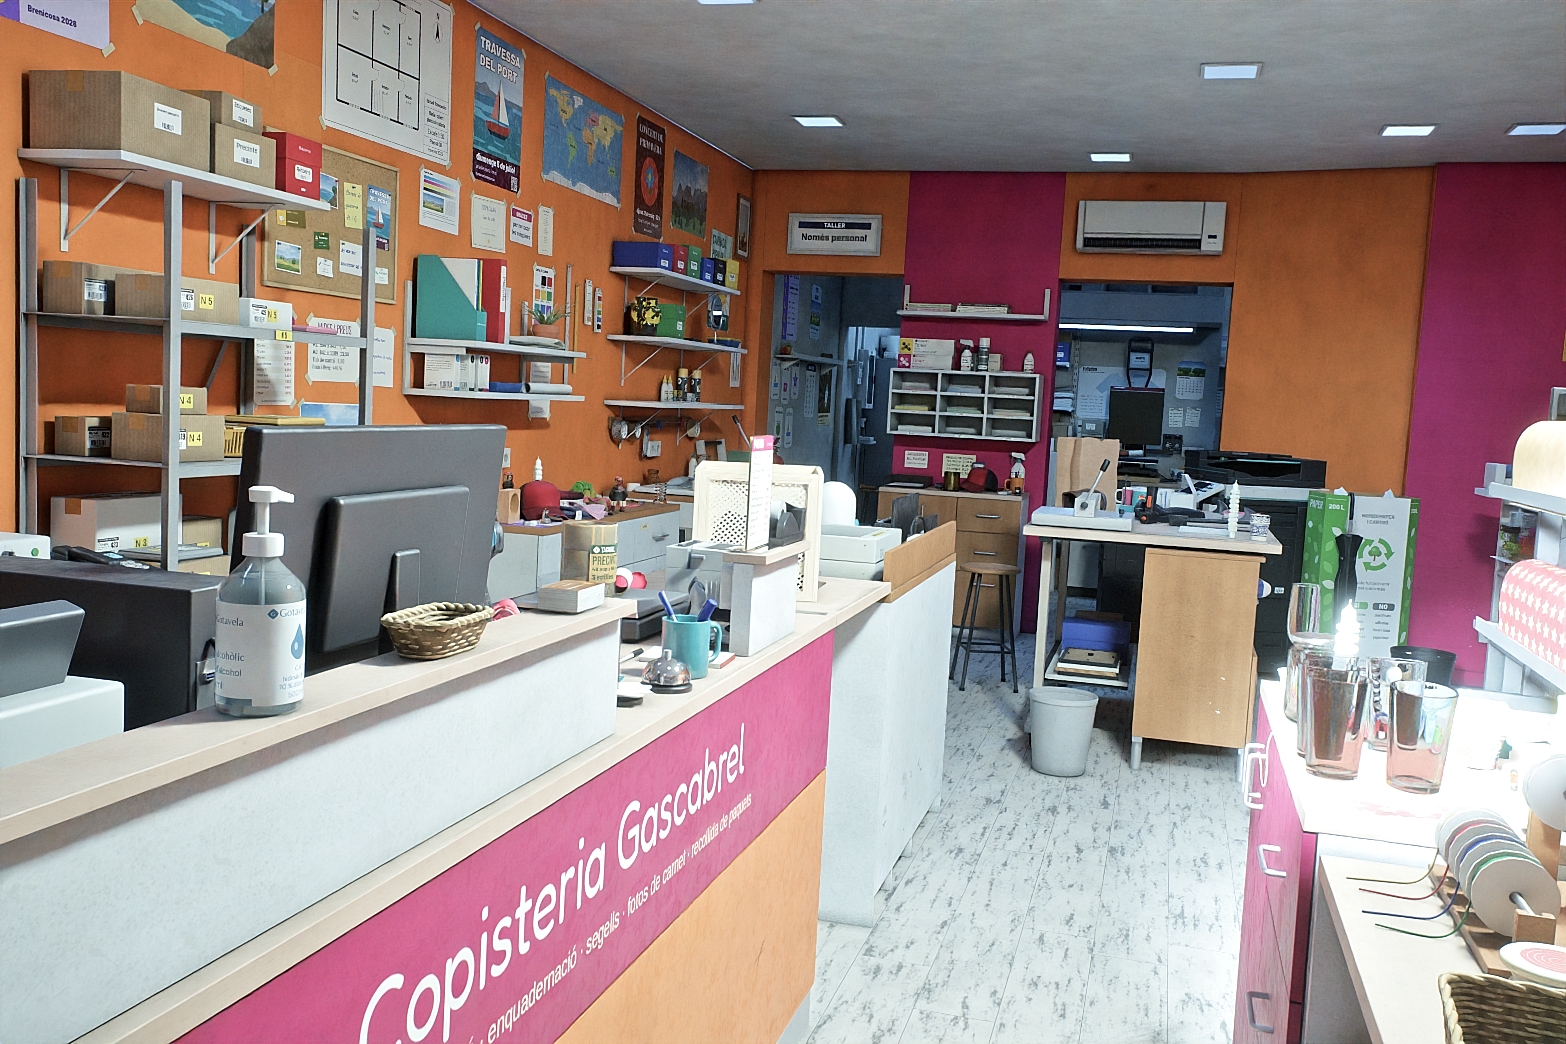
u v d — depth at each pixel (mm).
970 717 6437
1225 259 8462
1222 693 5522
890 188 8976
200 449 3623
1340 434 8219
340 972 1279
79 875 985
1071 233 8693
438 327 5214
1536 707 2703
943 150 8158
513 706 1625
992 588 8508
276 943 1179
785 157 8679
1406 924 1654
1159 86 6313
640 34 5867
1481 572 7890
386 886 1337
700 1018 2363
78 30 3627
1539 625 2386
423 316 5227
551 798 1691
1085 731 5468
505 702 1604
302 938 1210
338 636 1582
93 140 3428
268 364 4463
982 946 3724
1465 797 2048
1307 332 8276
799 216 9133
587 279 6786
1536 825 1796
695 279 7482
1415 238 7978
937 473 9027
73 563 1438
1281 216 8311
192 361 4125
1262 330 8395
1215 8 5080
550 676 1718
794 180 9142
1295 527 7699
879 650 3747
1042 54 5847
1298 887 1938
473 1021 1545
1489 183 7740
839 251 9079
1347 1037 1894
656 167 7546
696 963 2318
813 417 11246
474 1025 1549
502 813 1565
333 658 1617
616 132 6991
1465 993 1275
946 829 4725
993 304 8609
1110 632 6331
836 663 3782
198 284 3566
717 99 7075
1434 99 6326
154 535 3767
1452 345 7846
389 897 1344
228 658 1159
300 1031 1226
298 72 4507
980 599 8533
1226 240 8453
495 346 5287
